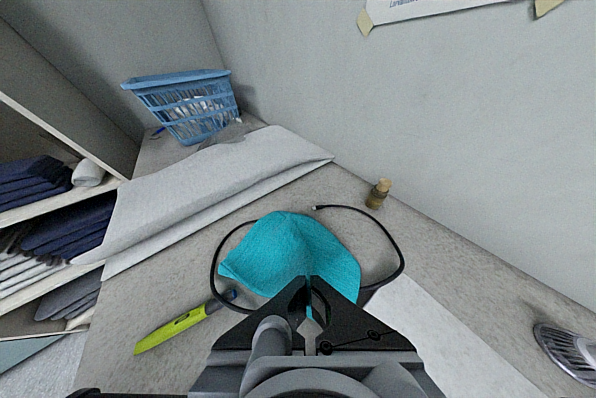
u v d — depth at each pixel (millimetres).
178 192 350
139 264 249
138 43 616
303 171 390
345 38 244
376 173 328
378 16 195
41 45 504
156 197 342
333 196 331
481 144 178
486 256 220
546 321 167
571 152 135
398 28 187
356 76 259
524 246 191
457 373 129
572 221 153
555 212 159
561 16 112
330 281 195
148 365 164
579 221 150
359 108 284
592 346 134
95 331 189
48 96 442
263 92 583
